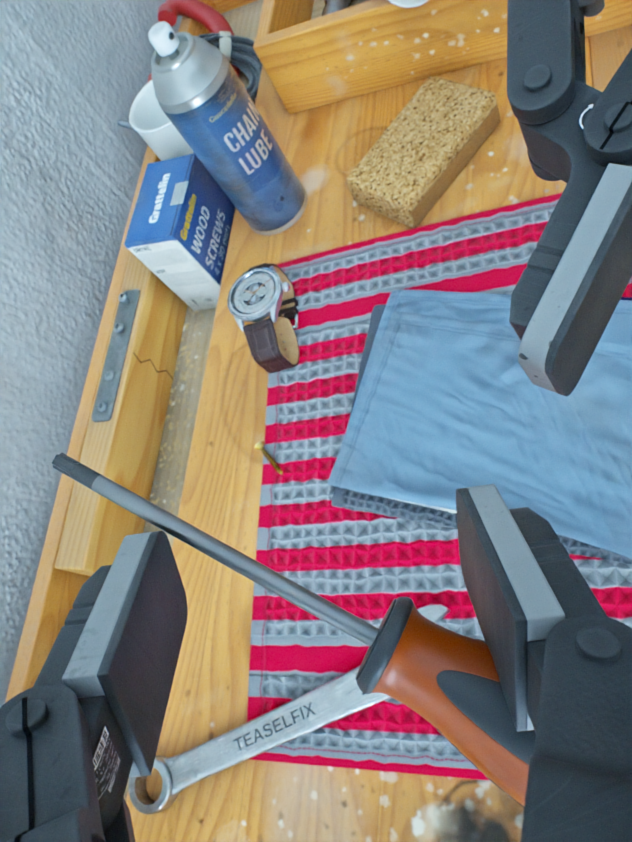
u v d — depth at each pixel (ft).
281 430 1.450
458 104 1.485
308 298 1.562
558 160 0.402
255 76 2.122
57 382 1.835
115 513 1.598
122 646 0.299
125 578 0.340
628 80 0.352
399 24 1.554
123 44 2.161
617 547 1.037
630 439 1.112
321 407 1.430
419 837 1.049
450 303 1.377
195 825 1.205
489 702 0.320
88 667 0.283
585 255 0.344
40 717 0.251
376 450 1.302
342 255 1.569
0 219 1.663
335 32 1.593
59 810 0.217
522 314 0.368
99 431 1.629
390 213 1.525
